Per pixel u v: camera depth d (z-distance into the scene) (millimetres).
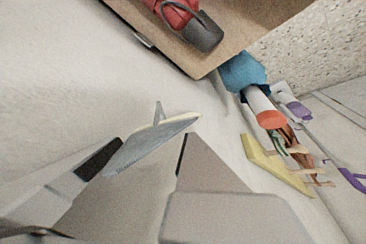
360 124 806
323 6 736
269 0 162
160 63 234
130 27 231
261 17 176
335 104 983
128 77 150
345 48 886
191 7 150
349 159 740
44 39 104
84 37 136
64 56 108
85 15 159
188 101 226
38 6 118
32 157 64
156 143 52
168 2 142
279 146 299
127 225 75
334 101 1005
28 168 61
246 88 240
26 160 62
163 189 103
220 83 545
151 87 171
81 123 88
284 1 161
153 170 106
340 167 605
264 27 185
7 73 76
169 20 162
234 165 211
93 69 121
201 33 166
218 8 174
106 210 72
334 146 824
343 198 658
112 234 69
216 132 235
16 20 97
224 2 169
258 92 212
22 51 88
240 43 205
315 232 310
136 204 84
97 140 89
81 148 80
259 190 224
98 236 65
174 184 112
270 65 1047
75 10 151
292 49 933
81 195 69
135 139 65
